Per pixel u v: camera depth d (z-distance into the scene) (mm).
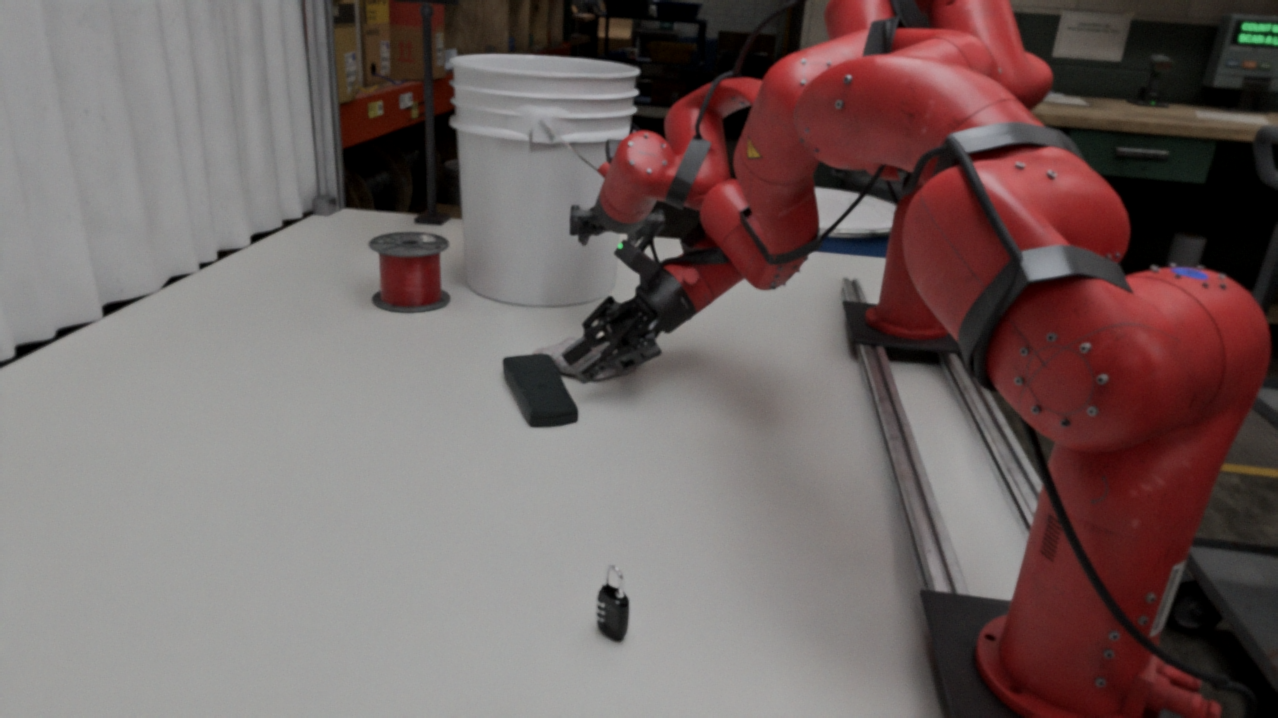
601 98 1328
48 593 731
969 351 532
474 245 1445
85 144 1256
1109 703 607
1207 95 3505
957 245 535
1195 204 3660
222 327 1280
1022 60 934
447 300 1425
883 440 1055
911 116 634
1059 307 490
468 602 752
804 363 1289
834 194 2224
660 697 665
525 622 734
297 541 817
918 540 832
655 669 692
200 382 1110
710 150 1107
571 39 5354
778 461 1013
